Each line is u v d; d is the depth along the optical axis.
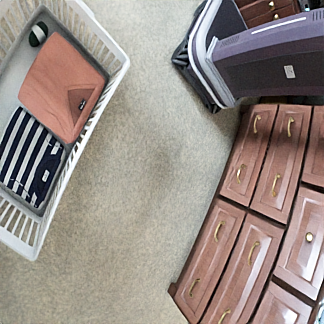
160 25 0.811
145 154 0.879
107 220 0.813
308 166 0.702
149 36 0.790
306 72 0.426
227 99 0.815
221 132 1.173
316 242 0.559
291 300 0.547
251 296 0.690
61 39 0.528
